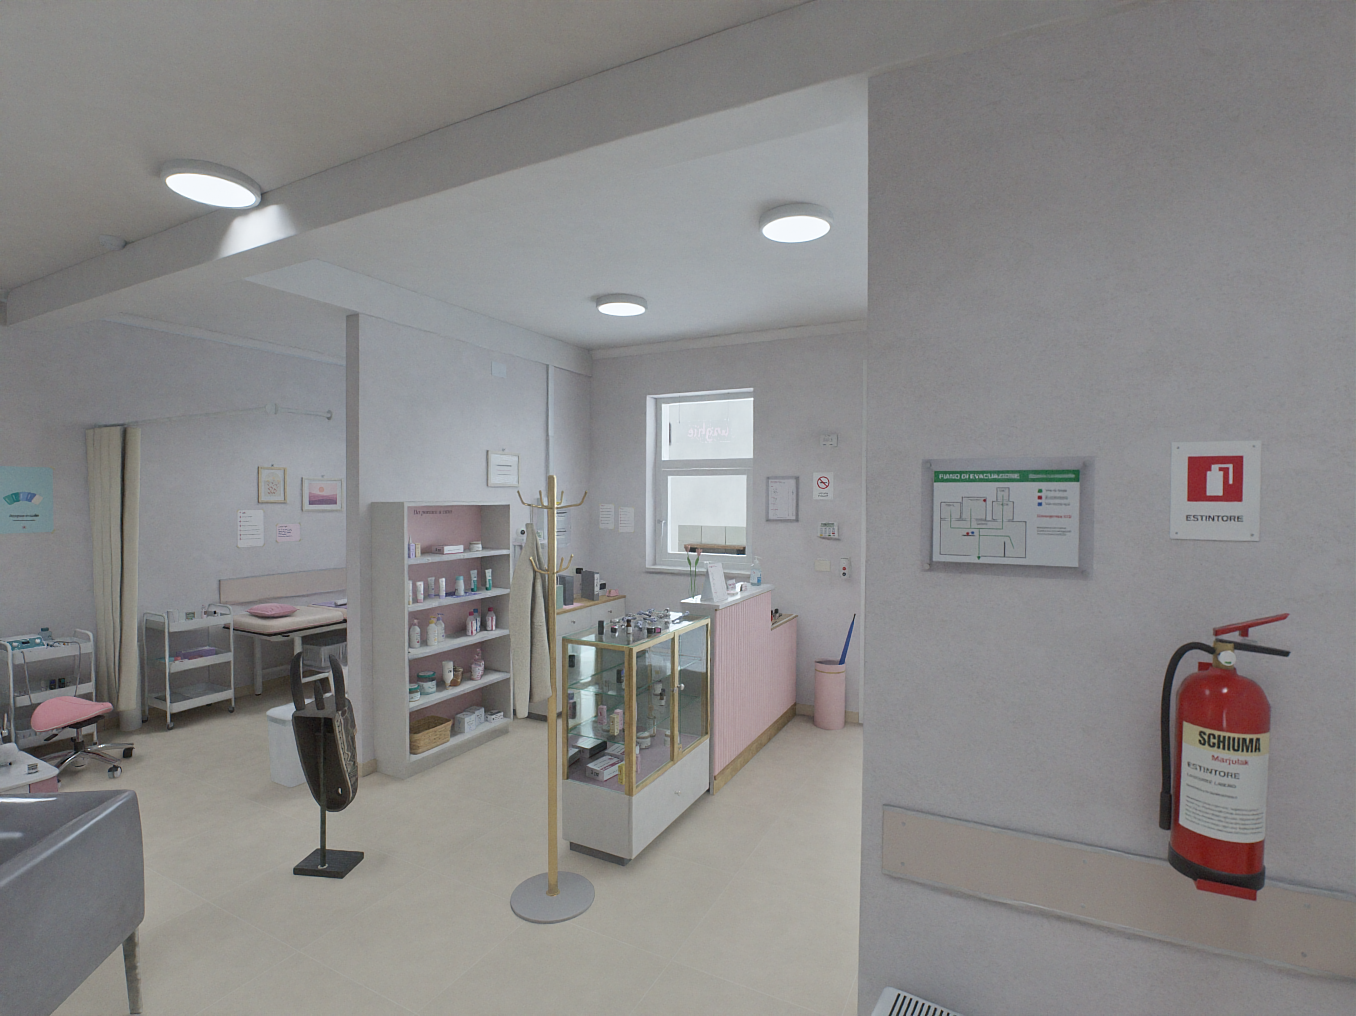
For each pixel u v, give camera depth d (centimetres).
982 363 150.2
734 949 235.8
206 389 501.3
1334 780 122.6
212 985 213.4
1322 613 123.2
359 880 276.0
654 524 567.8
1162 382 134.6
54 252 332.8
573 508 559.8
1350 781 121.5
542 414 521.5
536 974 222.4
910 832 157.9
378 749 384.4
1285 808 126.1
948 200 152.8
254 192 259.1
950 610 154.2
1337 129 120.7
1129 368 137.2
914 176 156.2
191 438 492.5
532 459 511.6
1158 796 135.8
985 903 151.5
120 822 190.9
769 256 344.2
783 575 500.9
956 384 152.8
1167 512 134.6
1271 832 127.1
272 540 549.3
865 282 384.9
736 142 191.5
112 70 188.4
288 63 187.5
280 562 555.7
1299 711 125.0
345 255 342.9
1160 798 126.6
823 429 485.0
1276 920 125.8
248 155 239.3
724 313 453.4
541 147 203.1
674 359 540.4
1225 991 130.6
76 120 213.7
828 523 481.6
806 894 269.2
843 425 478.3
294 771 364.0
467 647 451.1
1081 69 139.9
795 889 272.8
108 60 183.8
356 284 368.8
